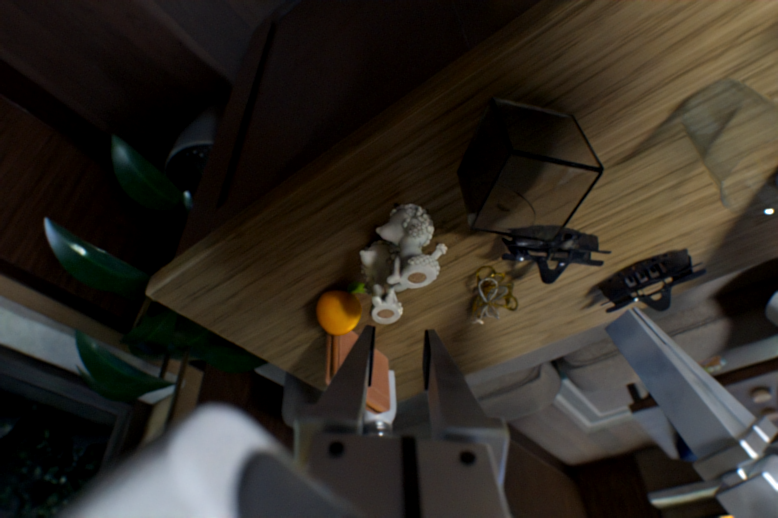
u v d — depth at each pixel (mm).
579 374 810
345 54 647
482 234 514
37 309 1019
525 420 2821
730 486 284
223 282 557
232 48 1211
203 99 1308
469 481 162
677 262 518
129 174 1000
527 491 2613
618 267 559
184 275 546
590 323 638
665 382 322
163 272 565
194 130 1176
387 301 452
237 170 666
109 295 1161
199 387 1258
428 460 172
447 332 643
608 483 3274
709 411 300
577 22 357
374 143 428
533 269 557
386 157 439
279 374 1195
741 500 280
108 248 1215
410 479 155
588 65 381
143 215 1352
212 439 79
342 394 217
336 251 525
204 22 1163
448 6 526
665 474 3050
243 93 840
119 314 1160
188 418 82
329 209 482
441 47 466
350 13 732
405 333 642
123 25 1161
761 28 364
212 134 1159
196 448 75
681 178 466
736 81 384
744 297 706
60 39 1180
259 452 84
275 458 86
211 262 532
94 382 878
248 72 901
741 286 705
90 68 1235
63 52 1202
